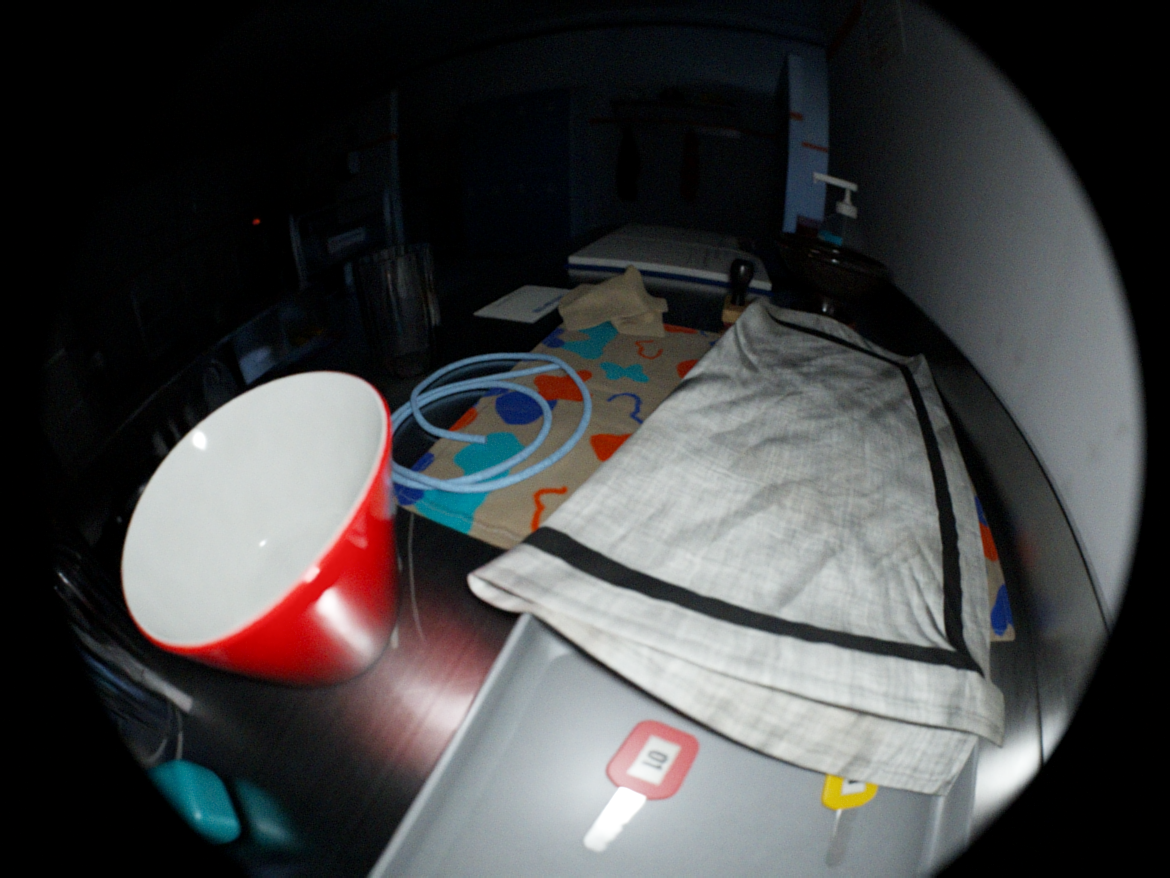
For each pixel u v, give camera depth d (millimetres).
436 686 124
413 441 239
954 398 265
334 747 93
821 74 1918
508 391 282
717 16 1861
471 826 77
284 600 66
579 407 265
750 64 2154
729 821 77
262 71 1372
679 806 85
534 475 215
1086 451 83
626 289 389
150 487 88
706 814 81
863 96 430
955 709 69
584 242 717
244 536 143
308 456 163
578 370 304
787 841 65
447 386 281
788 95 1523
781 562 165
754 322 355
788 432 241
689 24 1979
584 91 2725
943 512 178
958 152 192
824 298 395
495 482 204
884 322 462
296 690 108
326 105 3392
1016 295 161
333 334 2477
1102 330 60
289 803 63
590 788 93
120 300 2132
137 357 2798
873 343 388
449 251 4005
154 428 1255
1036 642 83
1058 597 78
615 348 334
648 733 107
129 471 1059
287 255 3113
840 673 98
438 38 2397
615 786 93
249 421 144
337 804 72
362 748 96
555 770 98
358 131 2397
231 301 4555
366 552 99
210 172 2877
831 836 60
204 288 3650
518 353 318
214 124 1792
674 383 291
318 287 2185
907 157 332
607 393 279
